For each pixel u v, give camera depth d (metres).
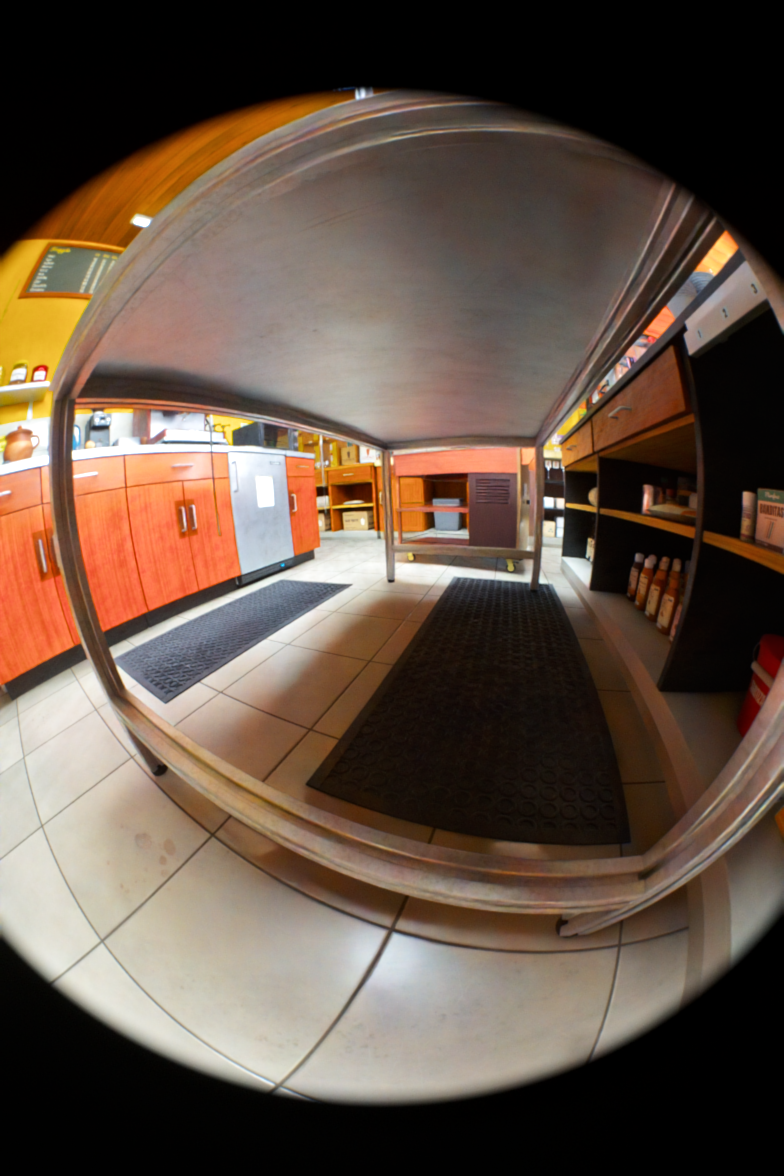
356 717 0.661
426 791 0.453
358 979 0.141
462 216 0.102
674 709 0.394
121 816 0.314
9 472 0.396
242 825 0.375
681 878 0.067
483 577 1.736
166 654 0.950
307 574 2.013
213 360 0.362
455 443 1.324
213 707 0.687
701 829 0.074
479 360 0.461
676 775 0.299
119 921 0.115
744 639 0.320
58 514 0.259
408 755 0.546
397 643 1.016
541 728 0.567
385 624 1.171
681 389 0.273
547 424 0.847
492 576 1.750
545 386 0.544
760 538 0.200
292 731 0.621
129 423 1.207
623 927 0.118
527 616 1.144
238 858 0.311
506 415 0.856
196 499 1.334
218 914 0.205
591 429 0.918
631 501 0.924
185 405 0.449
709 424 0.254
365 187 0.070
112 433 1.120
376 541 3.285
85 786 0.340
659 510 0.555
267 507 1.851
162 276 0.102
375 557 2.433
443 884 0.154
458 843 0.349
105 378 0.259
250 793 0.252
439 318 0.317
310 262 0.176
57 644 0.699
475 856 0.175
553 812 0.364
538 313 0.257
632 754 0.425
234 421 2.026
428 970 0.151
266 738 0.595
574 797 0.377
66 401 0.213
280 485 1.935
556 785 0.416
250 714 0.672
